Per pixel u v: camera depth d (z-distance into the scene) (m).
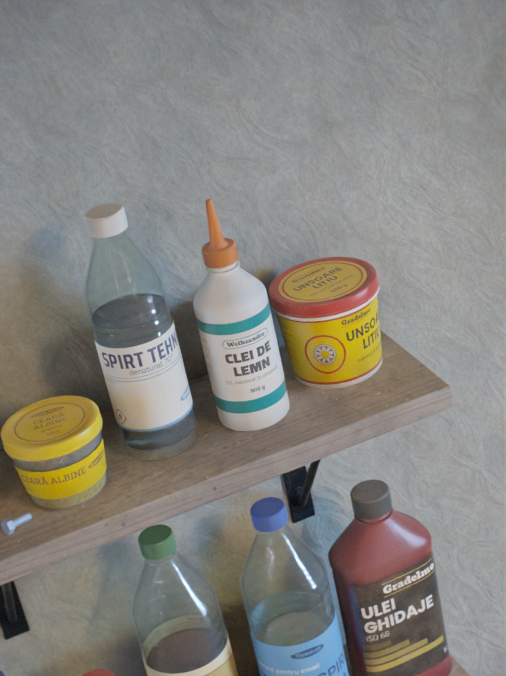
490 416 1.506
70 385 1.308
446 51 1.328
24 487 1.240
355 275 1.280
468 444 1.509
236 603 1.470
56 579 1.378
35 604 1.380
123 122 1.235
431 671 1.450
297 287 1.280
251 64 1.260
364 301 1.253
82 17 1.188
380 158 1.343
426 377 1.275
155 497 1.189
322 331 1.256
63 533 1.168
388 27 1.297
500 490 1.549
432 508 1.522
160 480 1.210
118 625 1.425
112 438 1.284
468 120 1.364
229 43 1.245
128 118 1.235
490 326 1.463
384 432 1.247
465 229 1.408
